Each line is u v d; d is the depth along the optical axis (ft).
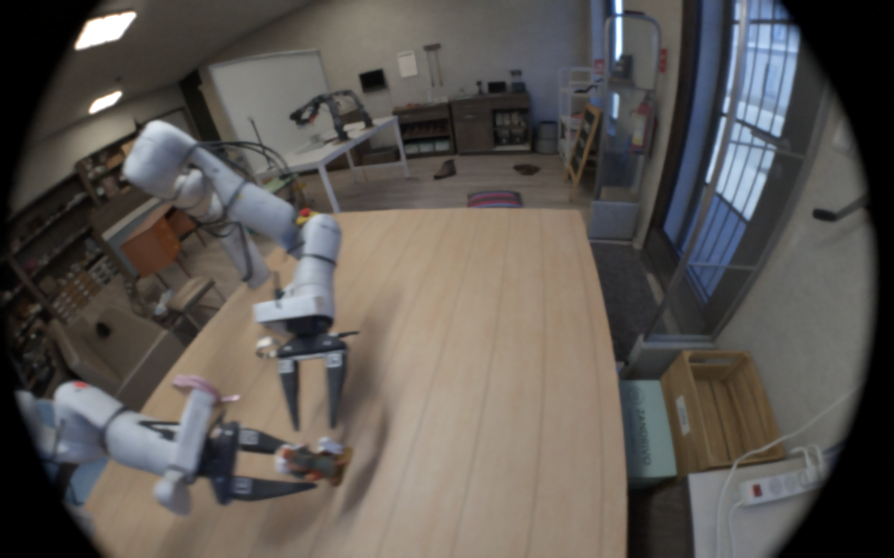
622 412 2.396
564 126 10.922
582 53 9.137
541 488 1.108
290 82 7.511
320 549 0.979
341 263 2.801
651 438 2.117
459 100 10.523
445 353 1.815
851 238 0.969
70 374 2.801
